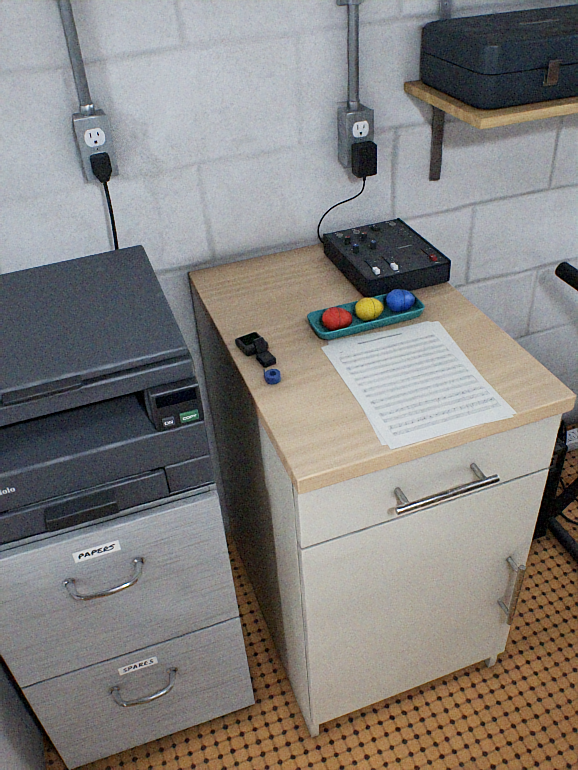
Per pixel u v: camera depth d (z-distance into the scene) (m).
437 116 1.398
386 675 1.351
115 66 1.149
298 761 1.399
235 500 1.617
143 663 1.253
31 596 1.062
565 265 1.505
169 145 1.255
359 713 1.472
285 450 0.972
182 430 1.004
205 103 1.234
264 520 1.286
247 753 1.418
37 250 1.280
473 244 1.622
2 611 1.059
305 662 1.258
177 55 1.173
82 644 1.167
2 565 1.007
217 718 1.481
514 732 1.417
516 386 1.054
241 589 1.743
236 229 1.395
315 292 1.310
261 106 1.272
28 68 1.106
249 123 1.282
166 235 1.351
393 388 1.066
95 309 1.031
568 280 1.488
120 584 1.059
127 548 1.074
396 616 1.237
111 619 1.155
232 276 1.378
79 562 1.056
